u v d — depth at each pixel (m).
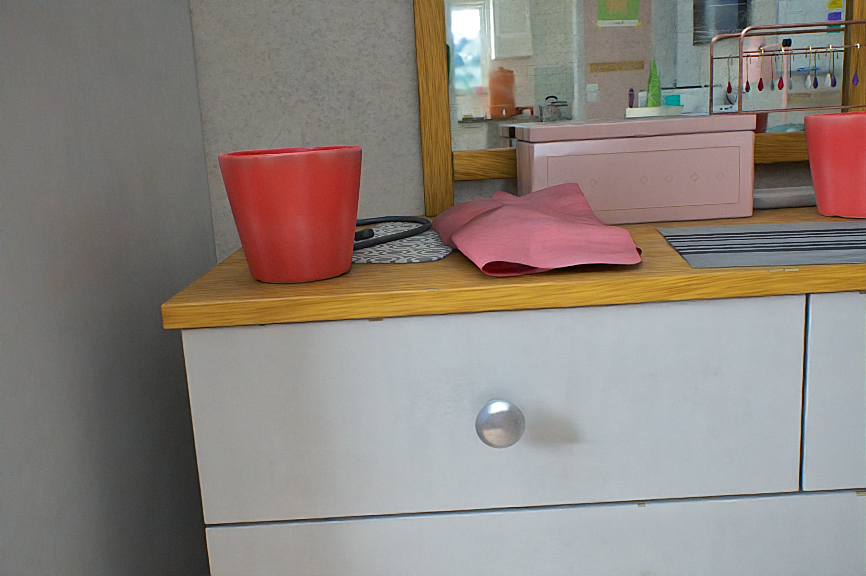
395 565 0.621
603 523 0.615
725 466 0.607
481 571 0.623
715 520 0.616
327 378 0.591
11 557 0.496
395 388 0.593
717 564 0.623
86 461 0.609
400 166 1.001
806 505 0.614
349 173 0.616
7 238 0.513
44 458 0.545
